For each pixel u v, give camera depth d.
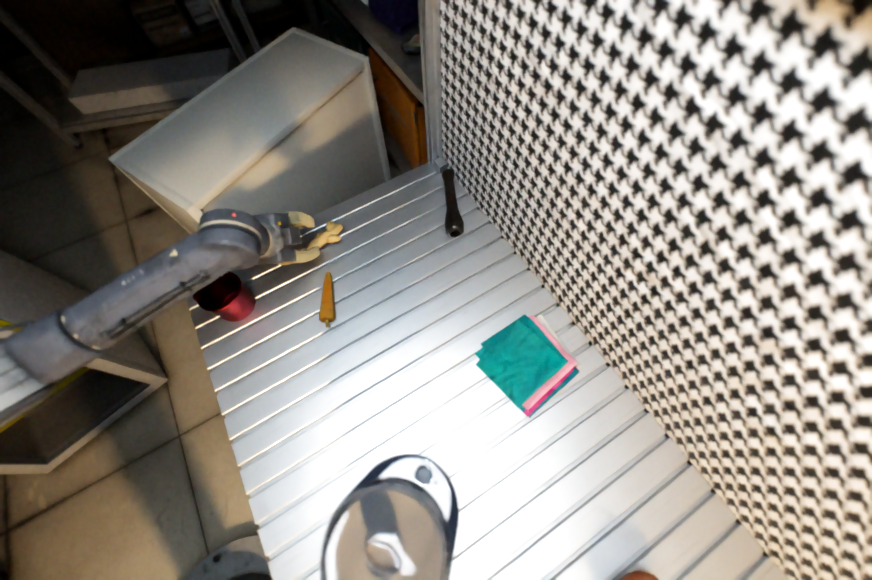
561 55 0.467
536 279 0.816
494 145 0.710
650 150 0.421
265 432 0.684
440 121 0.860
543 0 0.451
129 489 1.328
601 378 0.714
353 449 0.667
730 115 0.334
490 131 0.699
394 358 0.742
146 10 2.244
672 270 0.477
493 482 0.648
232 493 1.314
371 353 0.748
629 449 0.656
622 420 0.679
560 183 0.591
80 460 1.375
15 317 1.005
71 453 1.365
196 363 1.535
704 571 0.575
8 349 0.472
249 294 0.779
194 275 0.539
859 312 0.320
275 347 0.759
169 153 1.036
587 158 0.513
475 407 0.695
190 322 1.621
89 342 0.506
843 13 0.246
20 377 0.470
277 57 1.231
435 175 0.964
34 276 1.237
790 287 0.360
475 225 0.887
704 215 0.402
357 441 0.673
